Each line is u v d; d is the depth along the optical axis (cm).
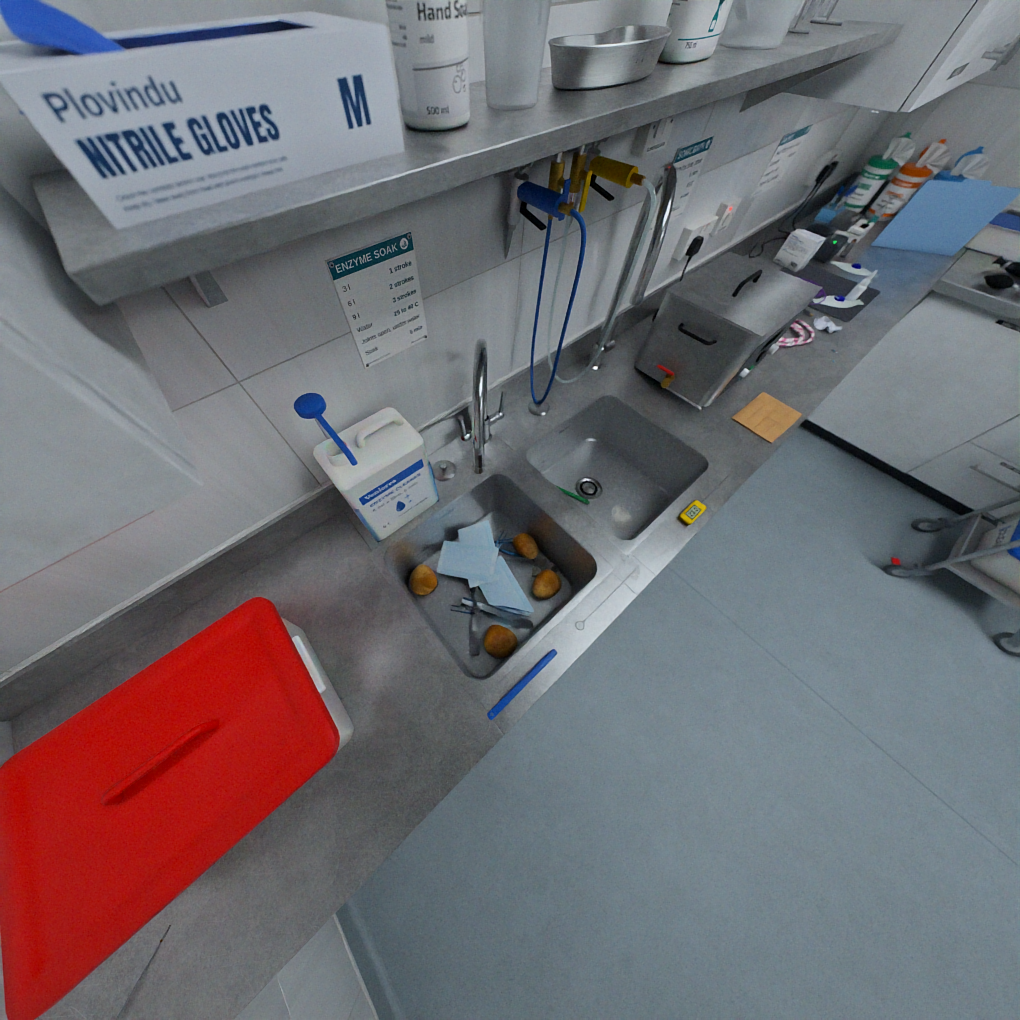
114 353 26.3
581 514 85.4
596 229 80.3
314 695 51.7
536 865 116.5
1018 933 107.5
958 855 116.6
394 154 31.3
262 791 46.0
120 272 22.4
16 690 60.8
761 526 181.0
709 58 52.0
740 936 107.8
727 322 84.3
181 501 58.6
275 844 55.2
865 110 134.2
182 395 48.2
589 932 108.6
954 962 104.6
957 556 146.4
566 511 86.0
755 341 82.9
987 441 156.7
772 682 143.8
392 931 109.2
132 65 20.2
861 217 169.3
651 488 112.6
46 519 20.4
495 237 64.0
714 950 106.4
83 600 59.2
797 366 113.1
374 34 25.6
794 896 112.1
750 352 85.7
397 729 62.9
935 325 149.5
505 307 78.0
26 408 16.8
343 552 81.0
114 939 39.3
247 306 46.1
